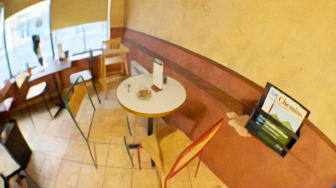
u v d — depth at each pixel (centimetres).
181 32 111.1
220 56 86.8
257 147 76.1
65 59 137.6
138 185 107.5
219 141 105.3
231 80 84.3
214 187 113.1
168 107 91.9
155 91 105.6
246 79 74.5
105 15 196.8
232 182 100.2
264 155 71.8
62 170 93.3
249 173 83.8
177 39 117.7
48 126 131.4
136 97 96.6
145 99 96.1
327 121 32.9
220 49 85.2
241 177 91.0
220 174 111.5
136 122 177.7
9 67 92.4
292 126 51.5
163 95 103.5
